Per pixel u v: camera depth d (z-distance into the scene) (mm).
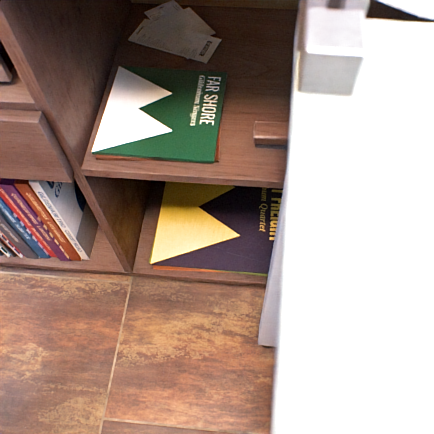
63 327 1027
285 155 675
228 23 828
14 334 1022
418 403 201
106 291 1068
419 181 260
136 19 840
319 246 241
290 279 232
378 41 320
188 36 810
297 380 207
